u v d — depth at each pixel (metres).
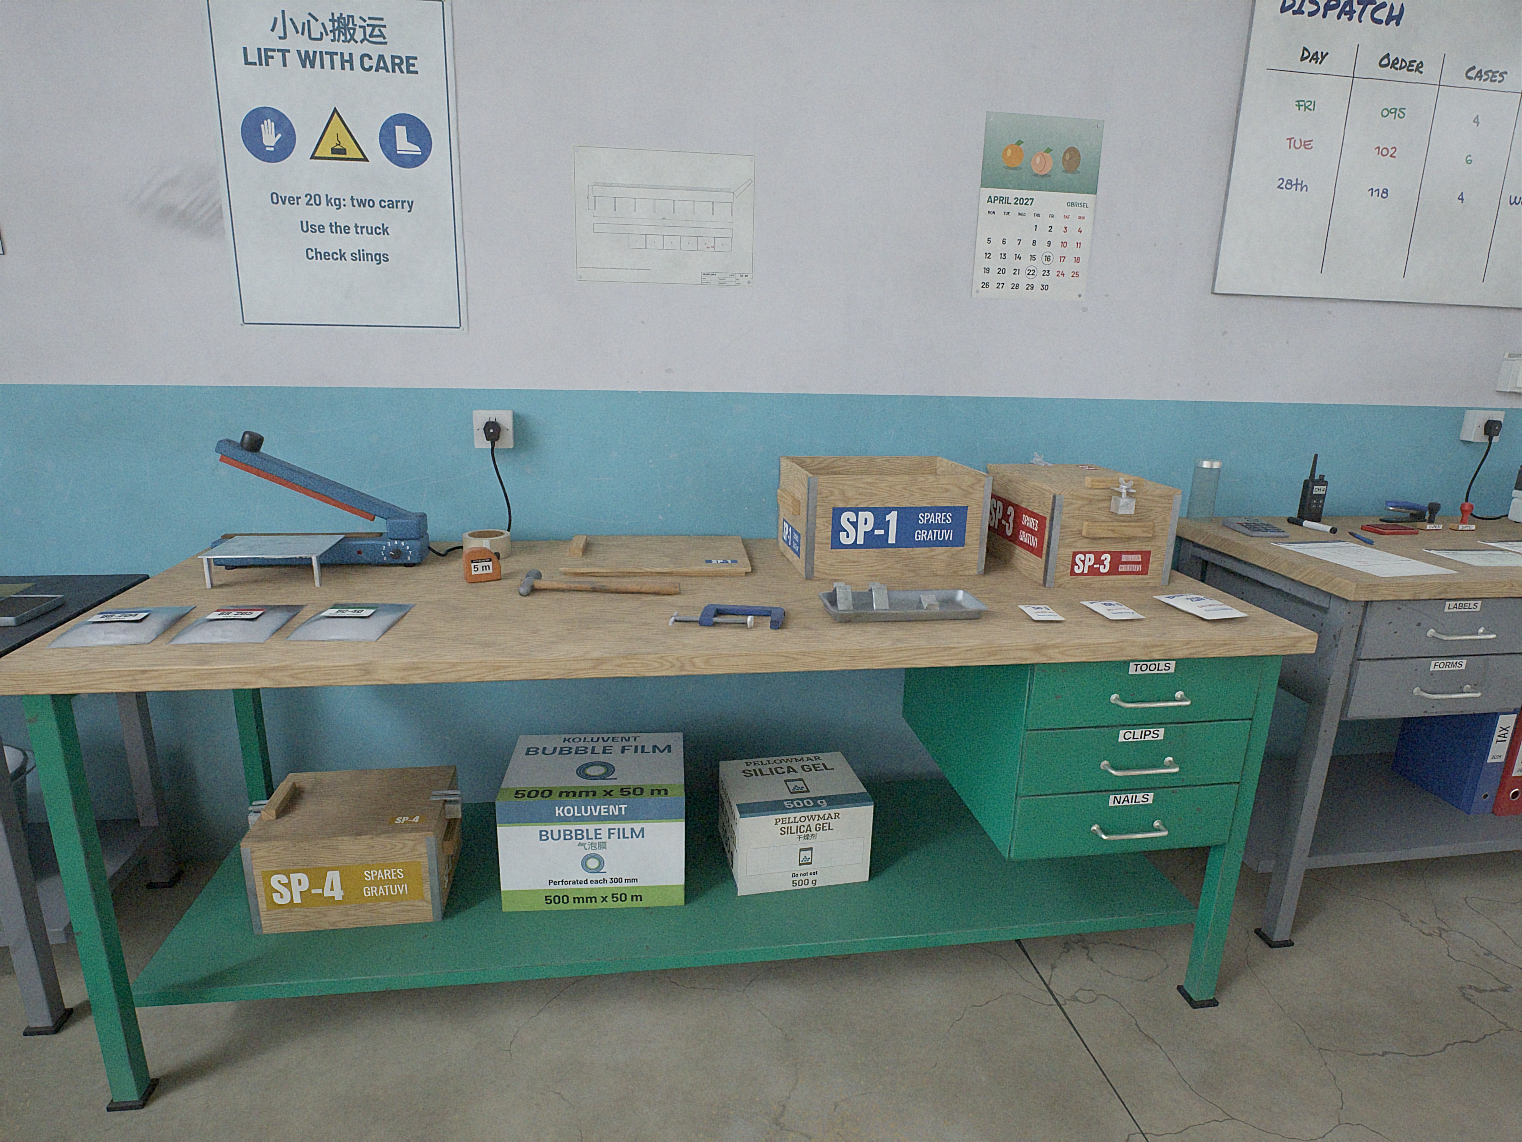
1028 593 1.777
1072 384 2.233
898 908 1.855
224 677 1.299
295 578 1.747
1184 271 2.197
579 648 1.405
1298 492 2.415
